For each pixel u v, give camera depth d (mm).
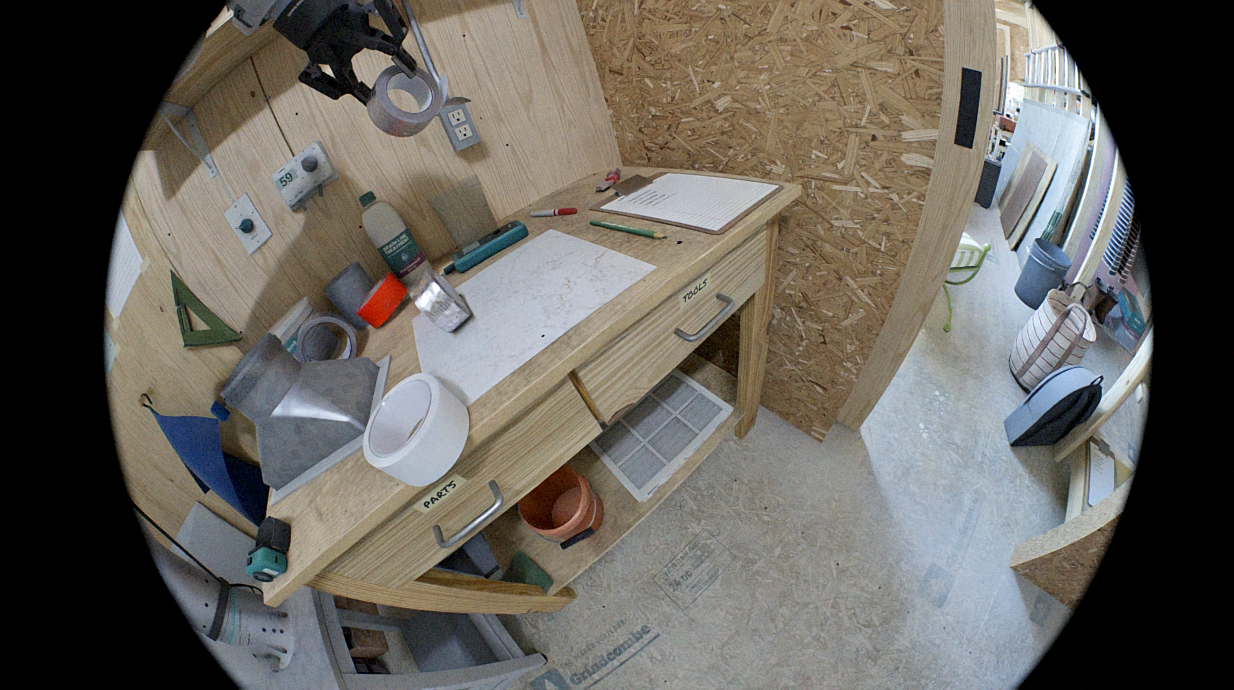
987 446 663
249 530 434
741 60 418
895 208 389
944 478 680
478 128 583
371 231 473
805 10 275
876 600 534
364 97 216
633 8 463
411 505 253
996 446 643
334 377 289
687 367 1080
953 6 134
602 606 748
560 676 591
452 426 234
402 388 253
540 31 532
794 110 420
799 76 369
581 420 374
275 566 146
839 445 917
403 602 312
